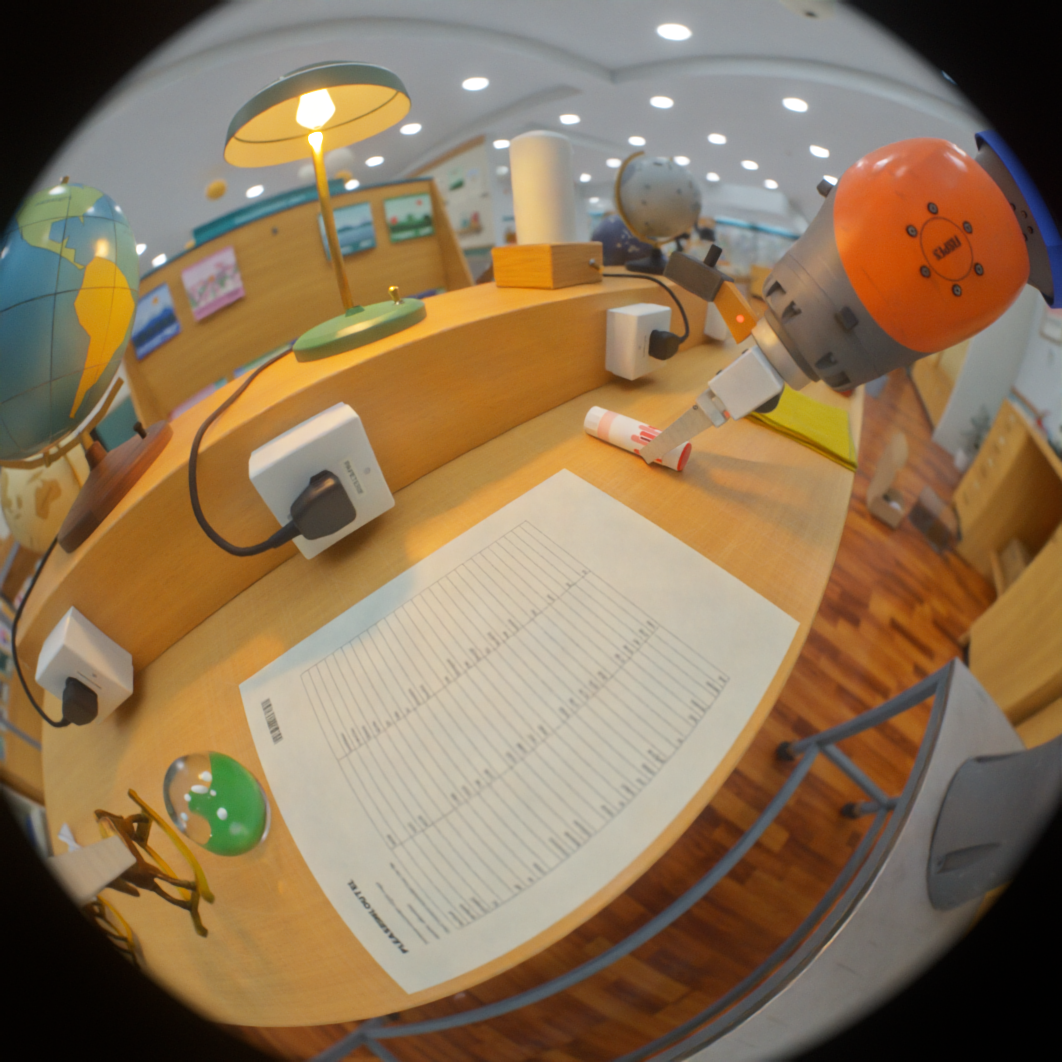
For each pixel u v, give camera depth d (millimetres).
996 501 650
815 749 508
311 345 246
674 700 168
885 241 70
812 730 681
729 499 276
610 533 259
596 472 312
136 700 141
